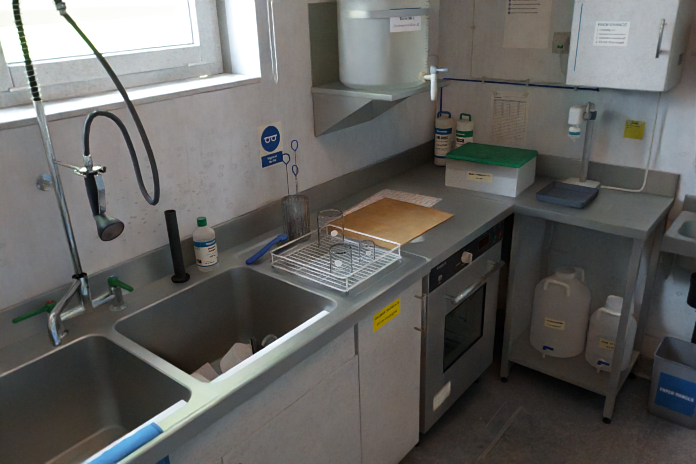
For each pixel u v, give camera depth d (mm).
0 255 1489
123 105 1654
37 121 1482
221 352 1974
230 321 1980
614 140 2498
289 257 2005
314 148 2335
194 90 1828
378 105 2535
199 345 1893
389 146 2745
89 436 1640
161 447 1201
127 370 1541
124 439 1193
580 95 2527
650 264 2517
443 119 2814
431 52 2845
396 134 2769
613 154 2520
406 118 2804
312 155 2336
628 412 2530
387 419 2021
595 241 2696
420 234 2129
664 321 2614
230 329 1987
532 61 2611
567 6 2443
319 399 1666
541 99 2641
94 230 1675
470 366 2508
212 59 2068
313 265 1943
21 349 1522
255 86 2023
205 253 1884
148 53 1871
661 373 2410
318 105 2253
